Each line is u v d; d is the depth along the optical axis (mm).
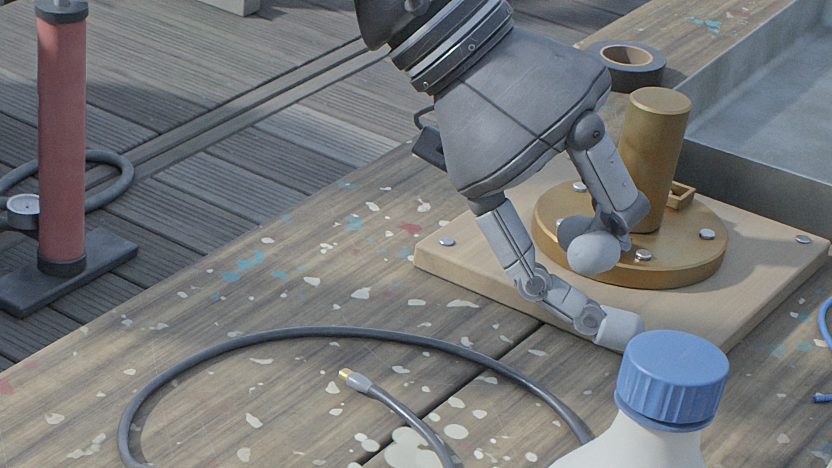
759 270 1021
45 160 2409
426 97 3179
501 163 768
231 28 3417
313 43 3370
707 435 905
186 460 865
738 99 1266
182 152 2941
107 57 3269
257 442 881
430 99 3172
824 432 912
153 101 3110
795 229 1067
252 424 895
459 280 1021
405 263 1046
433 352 962
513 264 815
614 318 818
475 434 896
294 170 2901
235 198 2805
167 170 2879
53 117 2359
